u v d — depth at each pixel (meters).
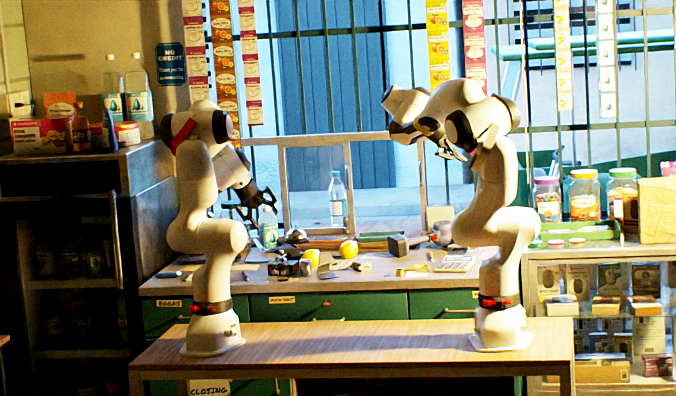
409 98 3.933
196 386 4.320
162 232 4.651
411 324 4.007
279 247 4.524
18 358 4.489
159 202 4.631
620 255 4.120
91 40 4.801
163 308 4.291
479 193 3.635
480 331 3.718
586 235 4.262
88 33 4.798
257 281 4.258
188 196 3.808
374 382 4.578
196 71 4.675
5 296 4.456
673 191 4.097
